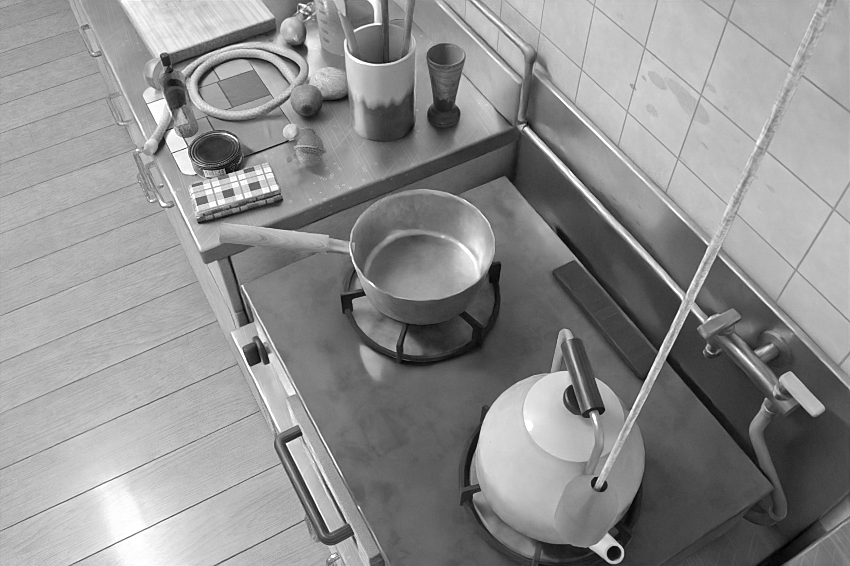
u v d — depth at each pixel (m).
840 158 0.756
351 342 1.061
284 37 1.414
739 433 1.074
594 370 1.037
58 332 2.040
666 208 1.023
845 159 0.751
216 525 1.728
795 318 0.903
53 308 2.087
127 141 2.492
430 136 1.291
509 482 0.811
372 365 1.039
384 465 0.953
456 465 0.953
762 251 0.909
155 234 2.250
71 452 1.831
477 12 1.285
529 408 0.799
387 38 1.224
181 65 1.405
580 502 0.278
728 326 0.915
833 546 0.875
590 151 1.130
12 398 1.918
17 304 2.094
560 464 0.776
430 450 0.965
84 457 1.824
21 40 2.831
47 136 2.507
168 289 2.129
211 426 1.878
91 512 1.741
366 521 0.910
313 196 1.206
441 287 1.058
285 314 1.089
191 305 2.097
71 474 1.797
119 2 1.515
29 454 1.826
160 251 2.211
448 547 0.891
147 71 1.318
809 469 0.966
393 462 0.955
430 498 0.927
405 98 1.227
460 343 1.059
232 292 1.249
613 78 1.032
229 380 1.956
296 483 0.980
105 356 1.996
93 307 2.090
